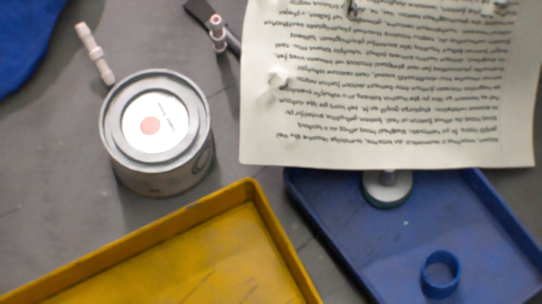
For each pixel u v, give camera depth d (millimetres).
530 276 925
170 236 940
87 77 996
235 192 931
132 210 956
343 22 907
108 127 931
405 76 922
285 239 908
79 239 949
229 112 982
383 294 923
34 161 972
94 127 980
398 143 922
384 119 924
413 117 930
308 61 907
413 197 949
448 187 951
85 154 973
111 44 1005
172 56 1000
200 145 918
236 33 1005
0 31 1003
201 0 1007
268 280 930
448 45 906
